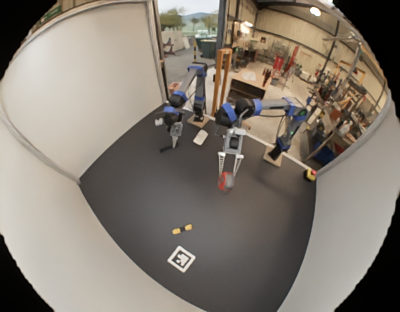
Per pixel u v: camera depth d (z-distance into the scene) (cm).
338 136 87.3
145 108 93.1
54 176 39.1
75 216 34.6
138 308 16.0
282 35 404.1
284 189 59.2
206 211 55.0
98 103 56.5
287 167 67.5
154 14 112.6
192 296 31.7
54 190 32.4
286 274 32.6
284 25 342.9
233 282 34.9
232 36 359.1
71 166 55.5
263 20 392.0
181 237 48.0
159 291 29.7
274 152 66.4
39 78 19.2
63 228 22.9
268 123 216.0
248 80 202.0
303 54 407.9
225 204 56.7
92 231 37.0
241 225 50.3
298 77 521.9
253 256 41.2
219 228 50.1
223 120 41.7
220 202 57.4
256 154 73.6
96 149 69.6
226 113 39.9
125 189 60.8
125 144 79.6
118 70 55.6
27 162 21.6
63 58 24.9
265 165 68.8
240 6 252.9
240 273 37.2
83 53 32.3
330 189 43.5
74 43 24.7
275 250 41.2
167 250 44.4
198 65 51.9
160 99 102.4
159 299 24.9
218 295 31.6
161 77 85.6
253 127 207.1
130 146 78.4
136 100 81.0
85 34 26.0
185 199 58.5
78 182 59.3
